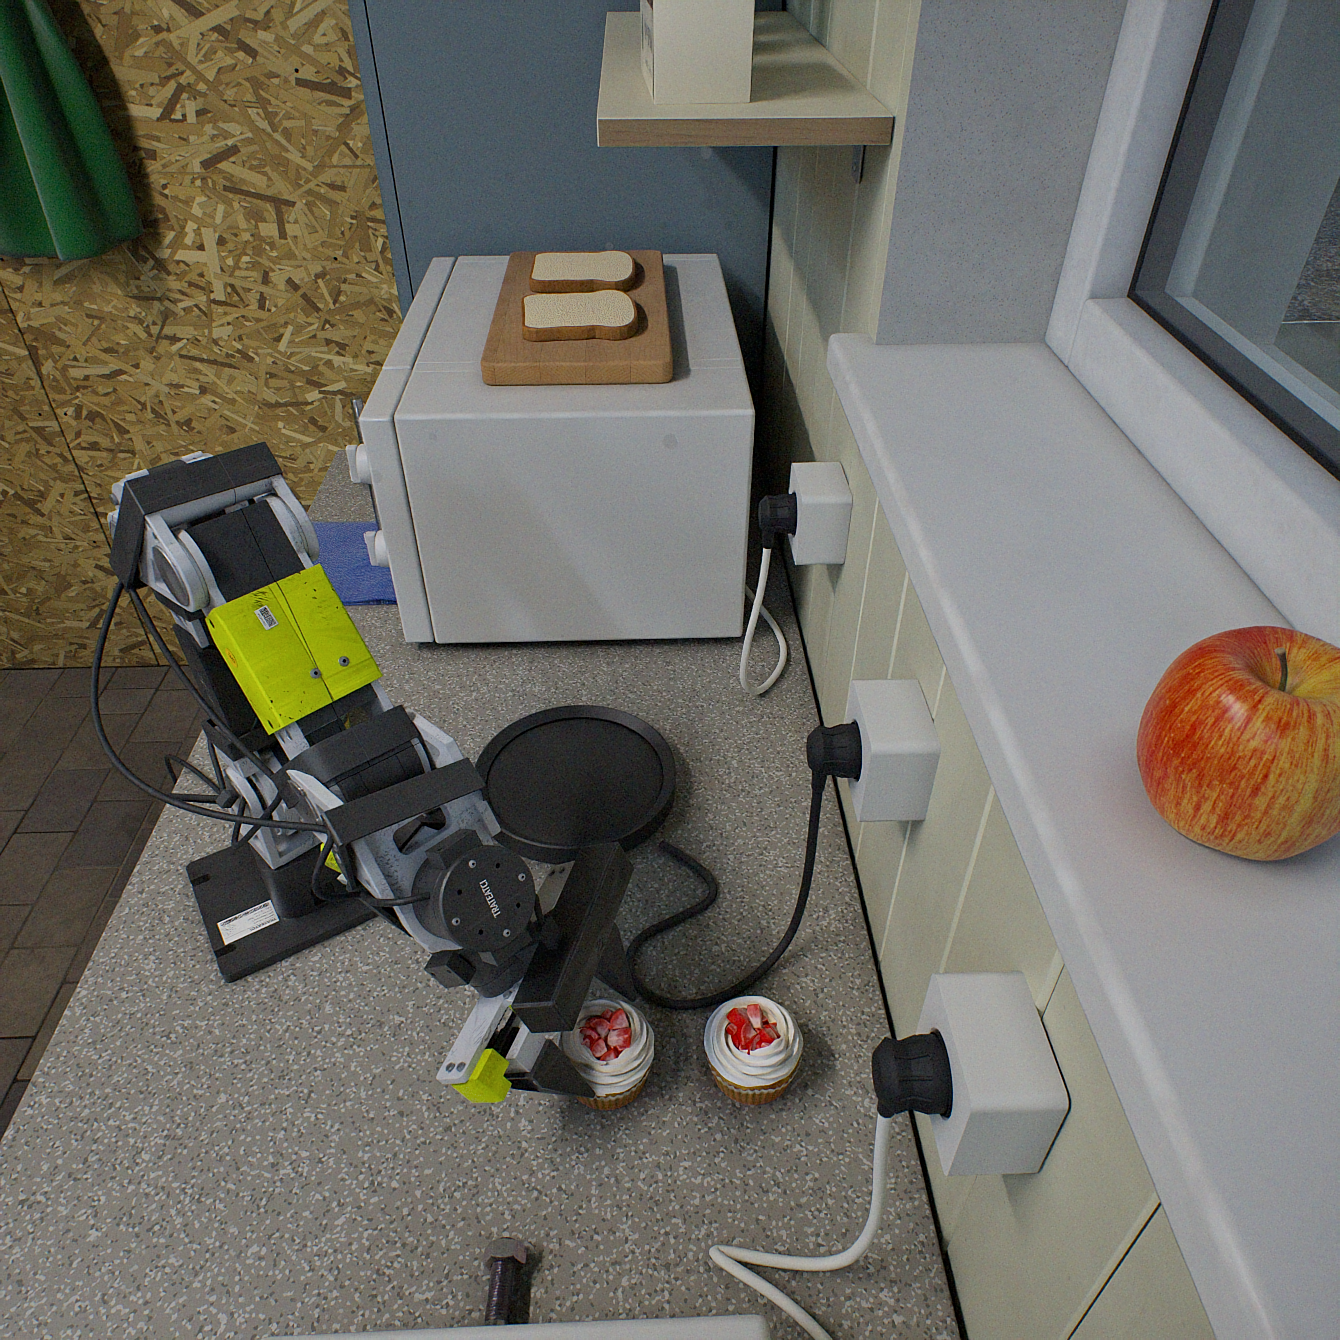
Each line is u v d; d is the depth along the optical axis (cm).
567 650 106.9
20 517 218.4
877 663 76.0
